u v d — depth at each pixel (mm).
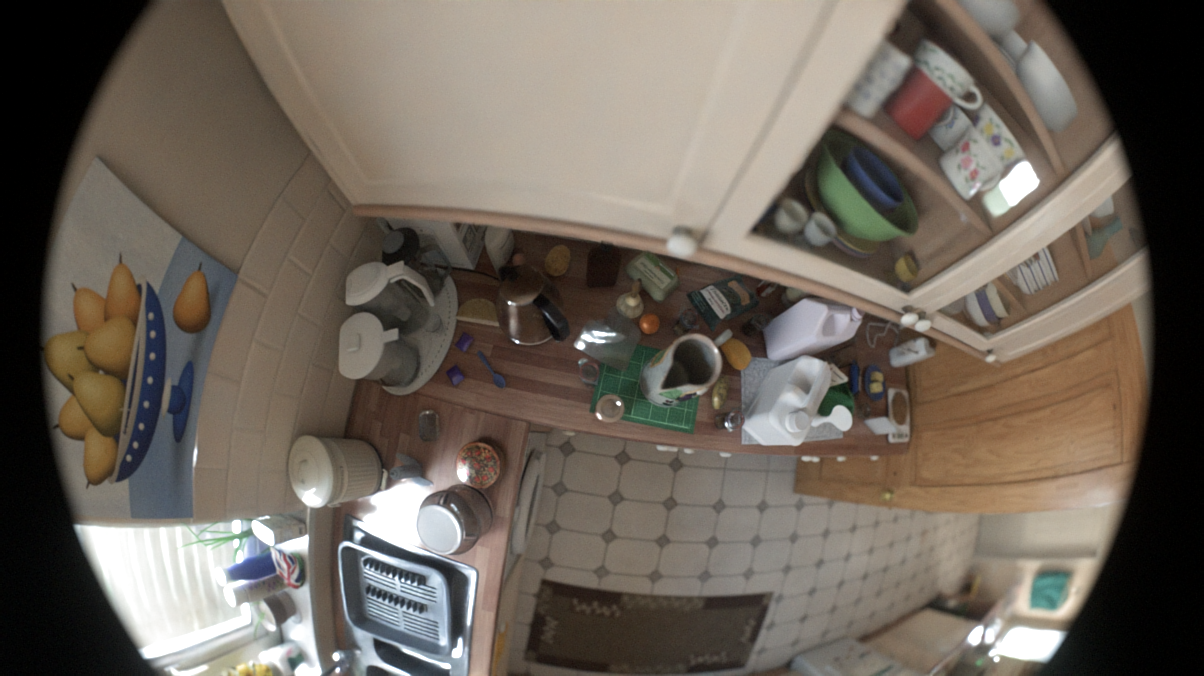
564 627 1261
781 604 1318
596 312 915
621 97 239
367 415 763
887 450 813
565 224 433
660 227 409
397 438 753
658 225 406
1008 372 415
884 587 1274
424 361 827
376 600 559
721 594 1364
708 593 1368
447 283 911
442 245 815
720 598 1349
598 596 1347
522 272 678
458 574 645
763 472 1630
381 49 177
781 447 812
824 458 1413
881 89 162
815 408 649
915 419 847
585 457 1621
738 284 917
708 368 683
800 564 1417
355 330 610
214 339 281
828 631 1191
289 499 471
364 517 660
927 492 663
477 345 860
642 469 1616
